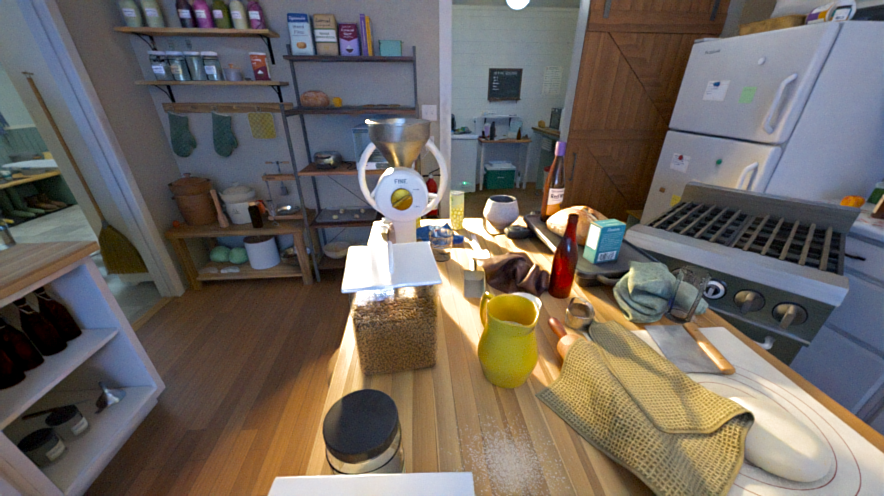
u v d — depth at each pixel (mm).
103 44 2011
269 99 2447
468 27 4582
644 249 1319
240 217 2498
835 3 1471
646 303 836
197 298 2518
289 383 1792
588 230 1063
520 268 949
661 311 830
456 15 4505
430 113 2594
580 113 2668
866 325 1405
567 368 660
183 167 2608
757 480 493
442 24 2323
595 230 960
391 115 2578
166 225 2453
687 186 1708
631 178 2975
